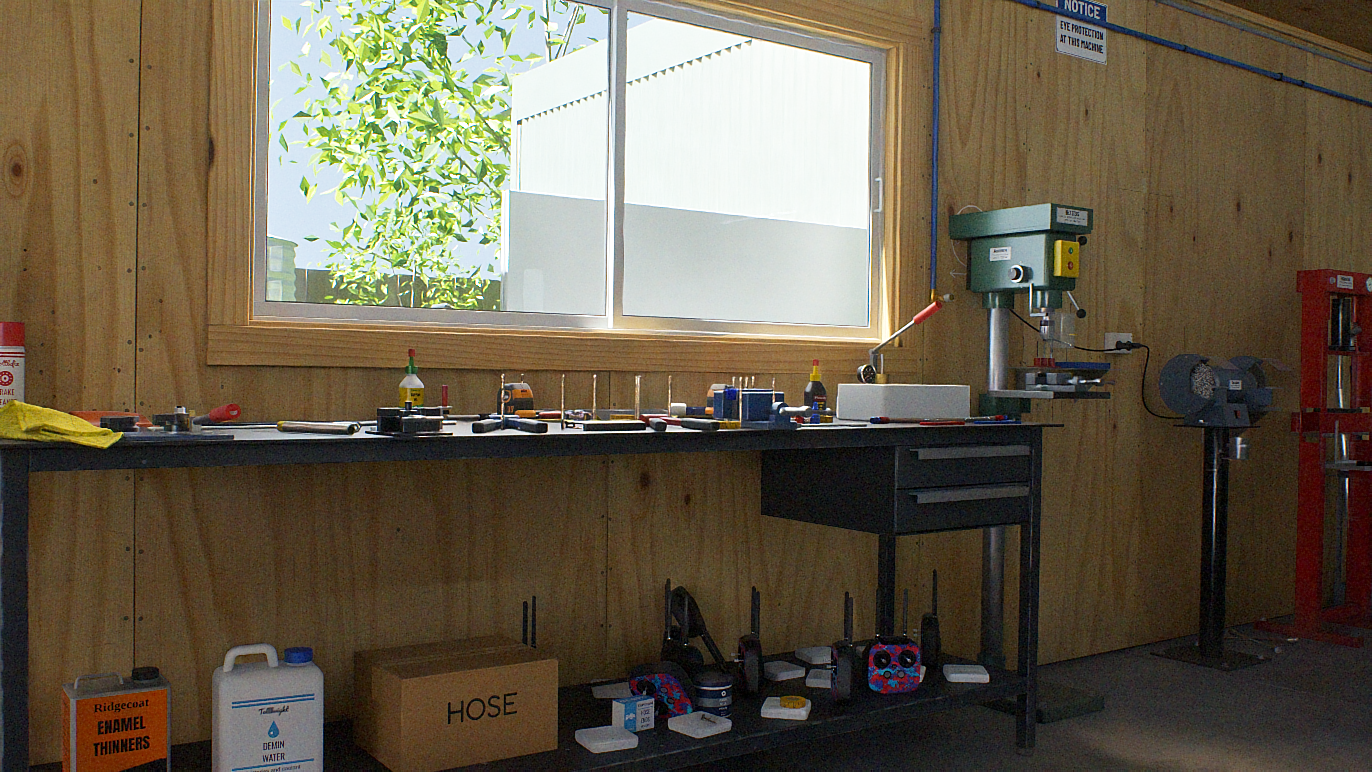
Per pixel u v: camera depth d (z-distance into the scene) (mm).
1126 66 4597
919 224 3972
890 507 3044
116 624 2599
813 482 3284
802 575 3713
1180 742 3480
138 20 2600
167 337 2649
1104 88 4521
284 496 2804
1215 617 4498
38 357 2503
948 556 4082
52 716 2529
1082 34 4438
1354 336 5093
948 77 4038
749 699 3080
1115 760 3311
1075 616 4481
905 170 3905
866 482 3115
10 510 1907
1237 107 5041
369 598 2926
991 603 3971
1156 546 4765
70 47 2524
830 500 3228
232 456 2104
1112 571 4605
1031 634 3338
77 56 2532
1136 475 4679
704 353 3461
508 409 2788
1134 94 4628
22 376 2383
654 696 2852
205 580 2705
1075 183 4431
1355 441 5184
